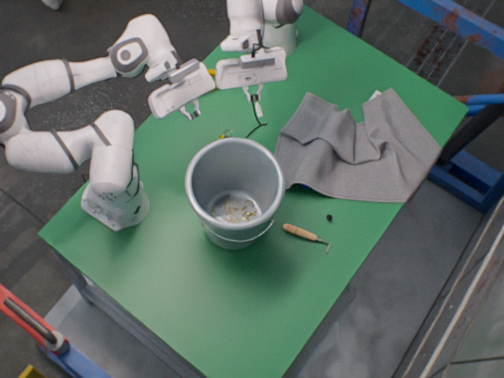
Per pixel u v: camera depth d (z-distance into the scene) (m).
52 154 1.744
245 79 1.793
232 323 1.938
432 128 2.265
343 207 2.119
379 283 2.757
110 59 1.822
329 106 2.265
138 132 2.220
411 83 2.348
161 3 3.416
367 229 2.087
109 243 2.038
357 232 2.081
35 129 3.051
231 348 1.904
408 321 2.687
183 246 2.041
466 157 2.977
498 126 3.142
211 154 1.916
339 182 2.155
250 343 1.913
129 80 3.191
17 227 2.828
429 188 2.966
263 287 1.990
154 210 2.093
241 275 2.005
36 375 2.319
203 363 1.882
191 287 1.983
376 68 2.372
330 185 2.138
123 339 2.616
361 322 2.679
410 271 2.785
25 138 1.759
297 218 2.096
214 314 1.948
